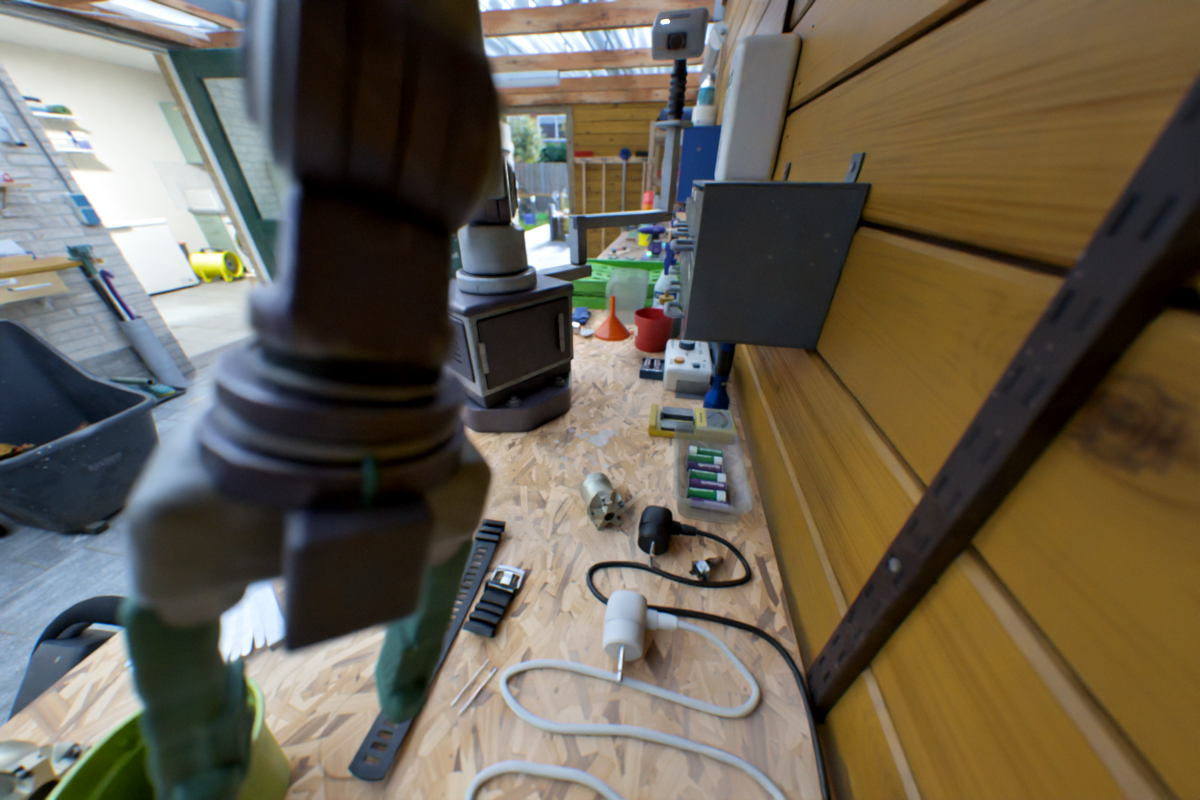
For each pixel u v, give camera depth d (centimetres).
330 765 26.3
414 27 7.7
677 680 30.9
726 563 40.2
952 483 18.3
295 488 8.7
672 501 47.9
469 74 8.4
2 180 191.2
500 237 51.1
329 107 7.2
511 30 238.8
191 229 547.5
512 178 45.6
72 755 24.8
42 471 135.4
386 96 7.5
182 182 531.7
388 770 26.1
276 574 9.9
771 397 52.4
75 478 144.9
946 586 19.4
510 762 26.1
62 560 146.2
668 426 58.9
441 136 8.3
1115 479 12.9
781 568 42.2
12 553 148.8
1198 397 11.1
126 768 21.7
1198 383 11.2
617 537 43.1
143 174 492.7
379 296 9.4
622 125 454.1
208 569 8.9
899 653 22.3
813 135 46.6
